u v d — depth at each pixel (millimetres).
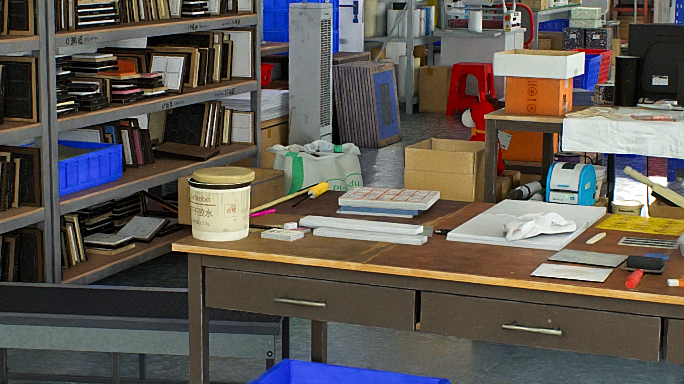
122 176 6141
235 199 3610
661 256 3472
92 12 5851
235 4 6984
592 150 5163
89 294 4469
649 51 5603
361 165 9573
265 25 10772
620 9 20034
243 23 6863
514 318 3303
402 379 3905
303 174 6951
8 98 5388
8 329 4266
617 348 3216
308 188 4333
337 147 7246
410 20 12256
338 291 3474
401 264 3382
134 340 4225
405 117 12168
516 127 5274
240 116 7092
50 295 4451
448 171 5394
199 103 6910
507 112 5340
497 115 5293
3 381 4631
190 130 6899
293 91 9314
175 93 6409
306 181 6947
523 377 4960
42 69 5349
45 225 5446
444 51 12641
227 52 6971
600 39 15358
